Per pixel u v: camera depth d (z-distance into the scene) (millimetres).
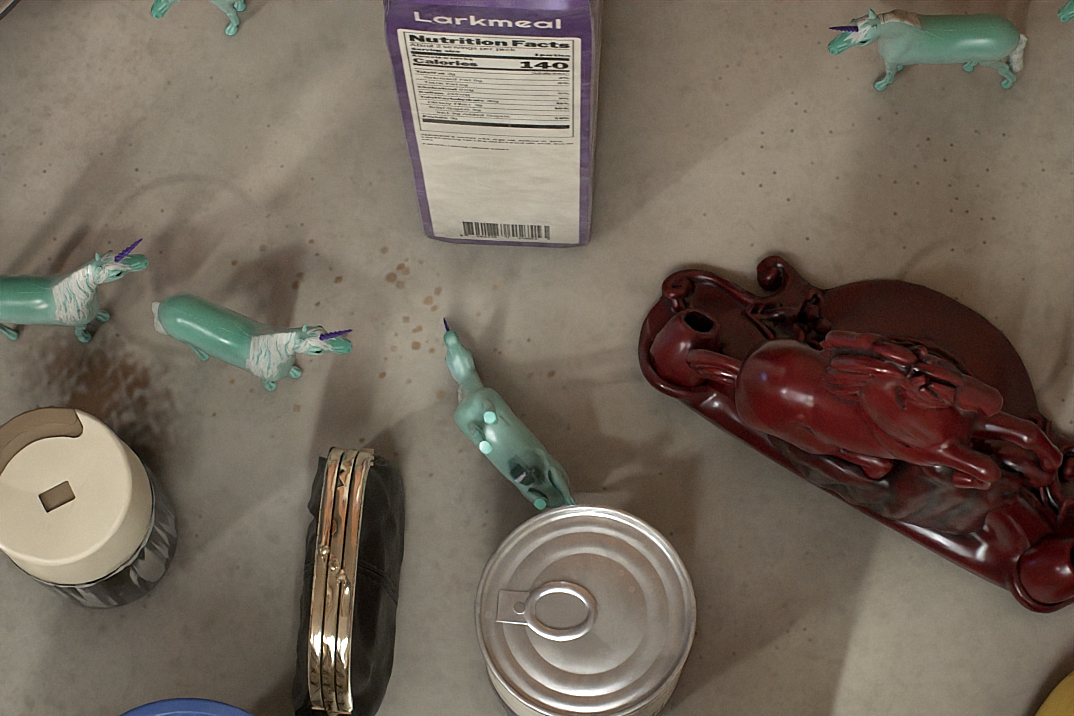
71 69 1052
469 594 1003
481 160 924
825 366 938
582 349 1025
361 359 1024
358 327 1027
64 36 1055
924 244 1034
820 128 1045
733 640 999
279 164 1042
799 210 1037
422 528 1009
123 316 1029
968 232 1035
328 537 924
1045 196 1038
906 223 1035
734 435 1008
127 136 1045
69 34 1055
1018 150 1042
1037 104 1047
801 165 1041
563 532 901
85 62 1053
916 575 1004
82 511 901
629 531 901
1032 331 1025
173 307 973
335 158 1043
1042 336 1025
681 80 1049
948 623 1000
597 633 893
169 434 1018
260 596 1003
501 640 892
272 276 1032
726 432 1013
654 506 1010
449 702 994
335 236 1035
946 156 1042
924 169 1041
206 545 1008
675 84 1049
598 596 896
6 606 1003
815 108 1046
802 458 976
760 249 1033
